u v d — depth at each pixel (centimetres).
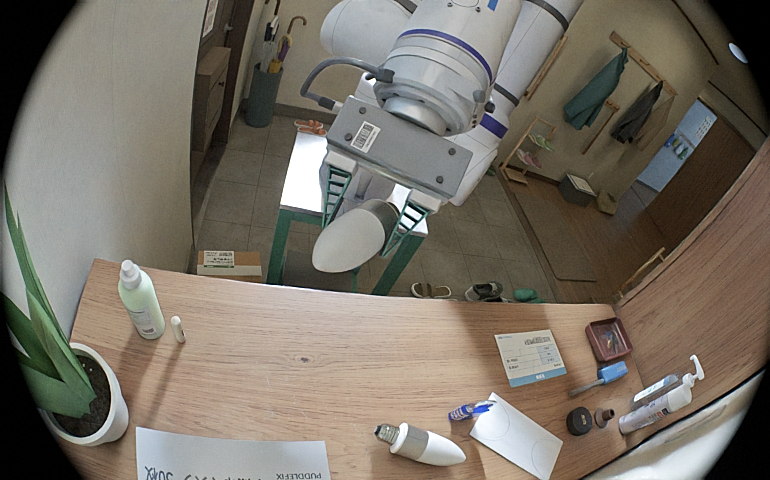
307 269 123.9
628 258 304.1
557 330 64.9
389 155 28.7
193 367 36.8
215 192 170.9
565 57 225.2
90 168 36.8
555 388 54.9
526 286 212.8
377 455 38.3
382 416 42.3
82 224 36.8
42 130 21.8
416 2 42.4
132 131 50.7
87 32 24.0
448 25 26.4
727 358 43.6
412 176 28.8
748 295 41.8
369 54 41.8
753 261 41.7
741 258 44.8
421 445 37.0
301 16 175.3
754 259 41.4
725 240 49.4
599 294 240.2
